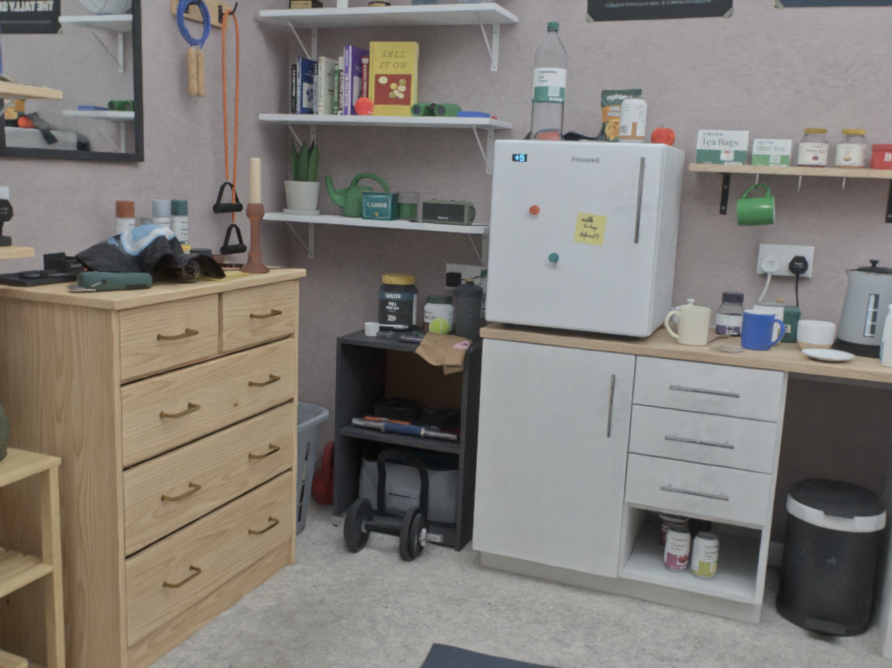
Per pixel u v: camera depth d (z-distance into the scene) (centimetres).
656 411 229.1
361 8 268.7
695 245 265.1
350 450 288.8
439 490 277.7
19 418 191.3
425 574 254.2
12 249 174.7
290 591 240.6
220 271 211.1
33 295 183.0
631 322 227.2
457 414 291.0
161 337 190.2
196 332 197.1
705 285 265.8
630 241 224.1
